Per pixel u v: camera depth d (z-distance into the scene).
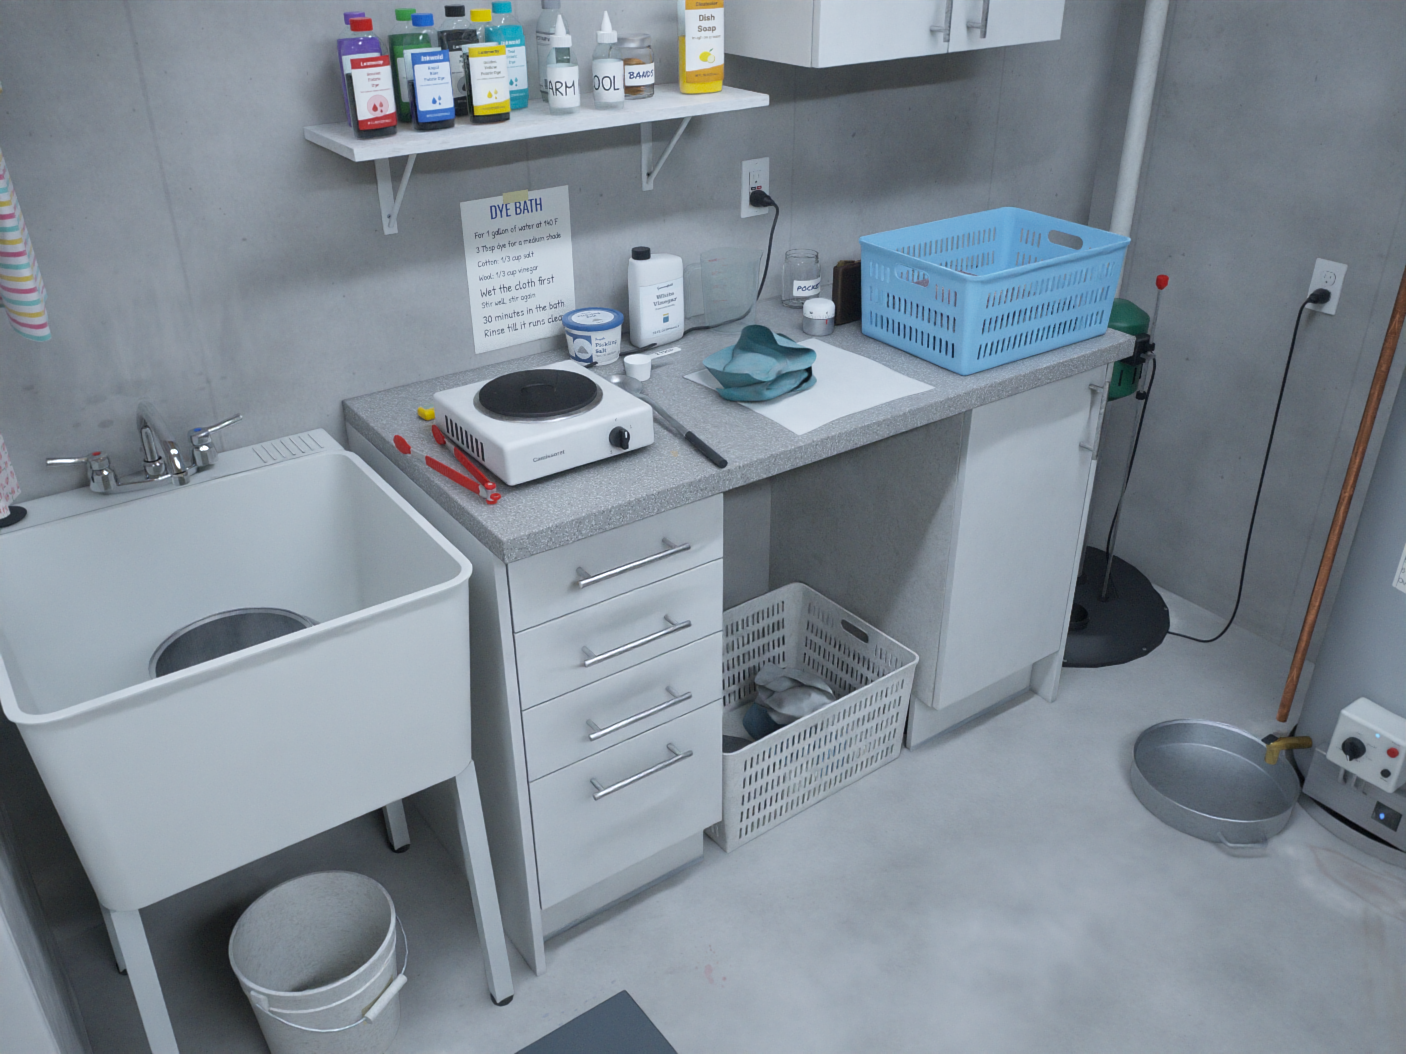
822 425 1.958
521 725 1.841
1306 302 2.583
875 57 2.065
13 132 1.643
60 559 1.791
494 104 1.844
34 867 2.094
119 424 1.879
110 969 2.124
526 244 2.166
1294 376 2.733
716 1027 2.005
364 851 2.376
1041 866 2.321
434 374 2.165
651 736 2.022
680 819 2.156
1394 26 2.351
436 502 1.818
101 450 1.879
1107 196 3.007
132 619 1.885
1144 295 3.001
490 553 1.684
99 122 1.698
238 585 1.967
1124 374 2.790
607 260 2.282
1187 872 2.302
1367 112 2.439
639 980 2.092
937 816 2.447
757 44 2.112
